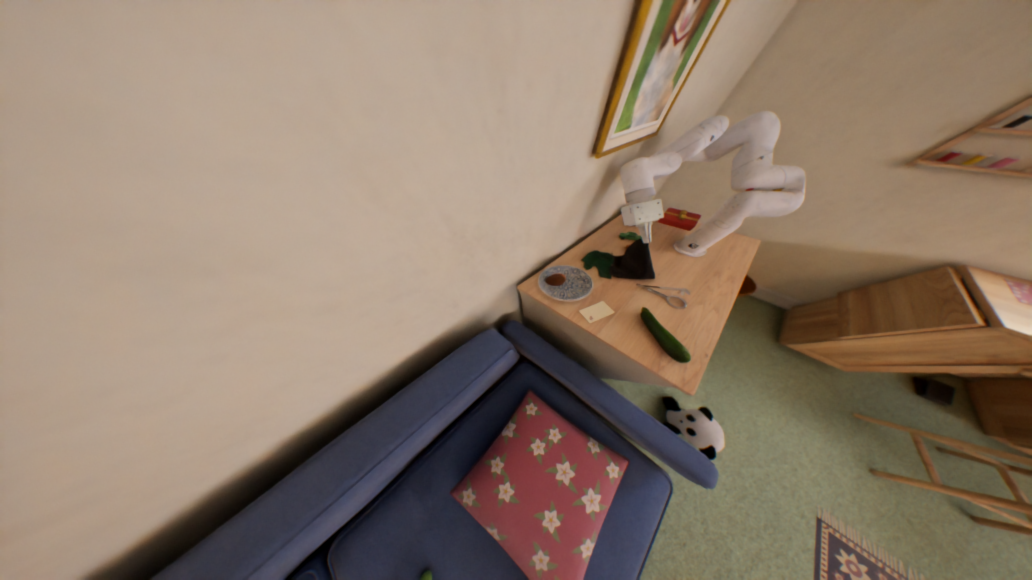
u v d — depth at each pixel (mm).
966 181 732
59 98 94
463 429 690
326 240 211
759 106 886
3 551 206
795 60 759
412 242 287
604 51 286
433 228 296
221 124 126
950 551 737
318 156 165
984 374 1075
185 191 134
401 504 572
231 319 202
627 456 641
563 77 269
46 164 102
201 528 424
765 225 1186
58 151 102
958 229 813
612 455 599
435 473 616
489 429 689
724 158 1080
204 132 124
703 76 578
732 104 928
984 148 673
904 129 730
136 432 214
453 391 452
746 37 595
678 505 817
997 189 709
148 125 112
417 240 291
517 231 467
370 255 257
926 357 853
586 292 627
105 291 140
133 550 332
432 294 409
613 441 669
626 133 465
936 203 800
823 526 775
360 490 367
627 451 652
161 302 161
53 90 93
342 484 352
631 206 528
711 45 485
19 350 133
